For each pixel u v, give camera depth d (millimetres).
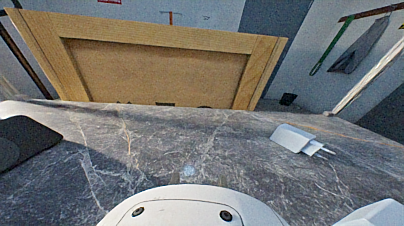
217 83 459
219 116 358
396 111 1307
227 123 324
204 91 477
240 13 1836
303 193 164
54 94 1850
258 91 467
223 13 1827
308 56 2262
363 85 356
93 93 461
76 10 1732
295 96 2332
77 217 123
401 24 1359
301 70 2419
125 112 334
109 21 320
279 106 2412
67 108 329
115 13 1771
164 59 400
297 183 177
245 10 1820
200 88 469
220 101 509
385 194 173
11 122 179
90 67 404
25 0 1454
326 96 2034
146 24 327
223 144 244
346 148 265
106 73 418
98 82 436
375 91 1510
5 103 326
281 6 1811
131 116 317
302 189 170
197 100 501
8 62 1353
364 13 1643
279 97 2782
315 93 2210
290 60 2291
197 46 365
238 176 180
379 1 1531
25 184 147
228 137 267
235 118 355
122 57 390
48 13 305
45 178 155
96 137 233
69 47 367
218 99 502
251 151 232
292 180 181
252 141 261
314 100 2219
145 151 210
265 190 164
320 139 289
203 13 1763
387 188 182
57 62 374
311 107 2263
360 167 217
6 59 1337
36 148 185
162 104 504
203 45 364
